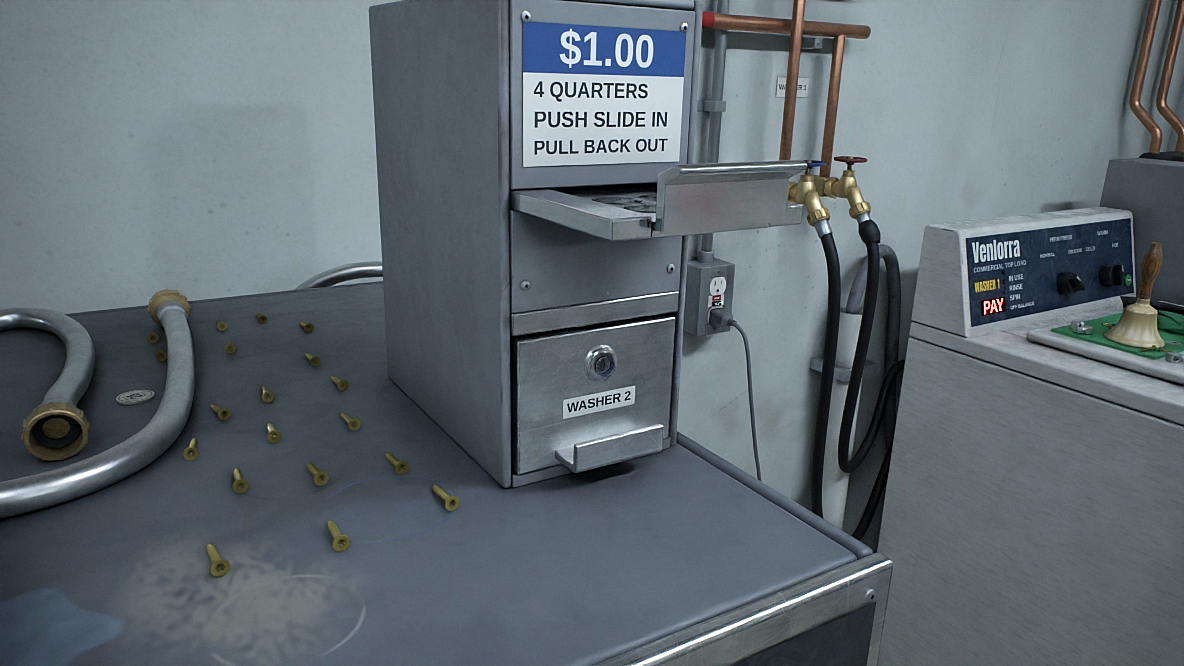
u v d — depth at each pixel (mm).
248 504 449
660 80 451
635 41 436
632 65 439
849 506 1755
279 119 956
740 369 1468
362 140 1012
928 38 1492
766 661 378
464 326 487
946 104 1567
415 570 394
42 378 618
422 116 498
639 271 479
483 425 483
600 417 492
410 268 556
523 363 453
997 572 1394
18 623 349
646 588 385
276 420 556
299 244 1006
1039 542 1321
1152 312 1280
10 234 850
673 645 347
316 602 368
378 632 349
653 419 514
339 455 509
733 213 368
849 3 1369
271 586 377
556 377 467
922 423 1482
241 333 736
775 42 1309
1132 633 1215
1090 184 1911
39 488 430
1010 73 1644
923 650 1551
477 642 345
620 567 401
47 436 497
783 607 376
